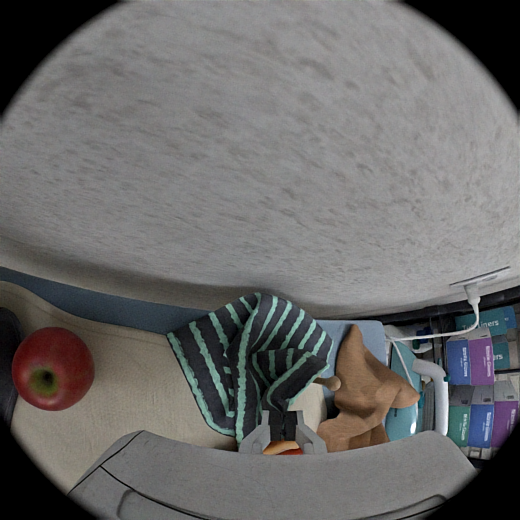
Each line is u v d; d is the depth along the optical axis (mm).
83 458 80
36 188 66
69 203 86
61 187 71
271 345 219
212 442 148
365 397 212
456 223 90
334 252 150
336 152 63
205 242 142
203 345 181
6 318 72
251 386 164
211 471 58
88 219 106
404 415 267
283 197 91
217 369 180
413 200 80
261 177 79
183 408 151
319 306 441
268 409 133
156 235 132
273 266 187
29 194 69
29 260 206
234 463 63
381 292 290
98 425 104
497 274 166
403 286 251
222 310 205
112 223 113
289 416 107
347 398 229
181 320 183
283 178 79
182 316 184
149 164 69
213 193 90
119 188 81
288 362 178
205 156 68
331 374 251
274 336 224
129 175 73
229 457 67
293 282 241
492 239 97
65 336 91
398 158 59
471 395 259
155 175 76
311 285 253
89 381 94
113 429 110
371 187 78
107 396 120
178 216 109
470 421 205
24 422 62
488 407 182
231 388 171
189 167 73
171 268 207
